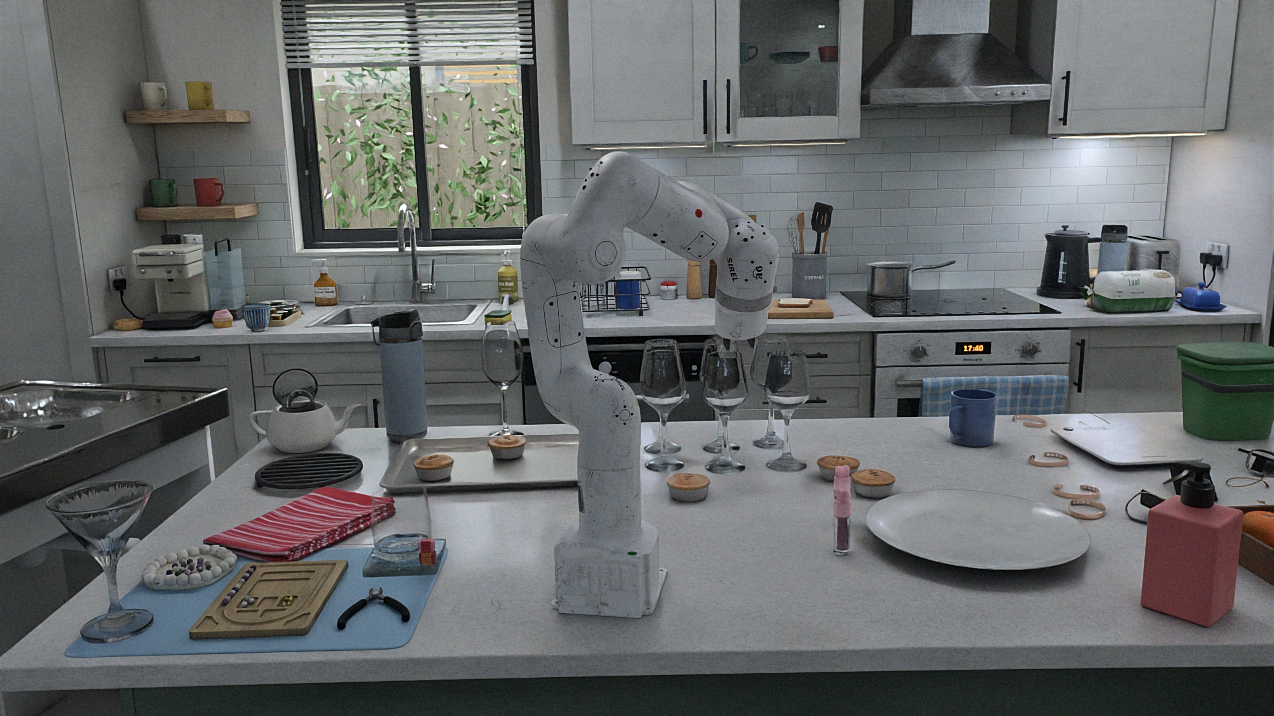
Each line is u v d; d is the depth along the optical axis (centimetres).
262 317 315.8
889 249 369.8
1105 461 174.7
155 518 260.7
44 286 312.9
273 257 369.6
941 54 328.4
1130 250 344.3
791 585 132.3
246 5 352.4
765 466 179.5
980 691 146.0
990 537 145.0
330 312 348.3
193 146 362.3
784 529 150.9
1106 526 150.0
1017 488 166.3
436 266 370.5
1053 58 325.1
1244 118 320.5
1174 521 120.2
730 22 322.3
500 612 126.5
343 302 371.8
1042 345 314.8
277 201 365.4
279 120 360.5
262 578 135.3
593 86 327.0
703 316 328.4
